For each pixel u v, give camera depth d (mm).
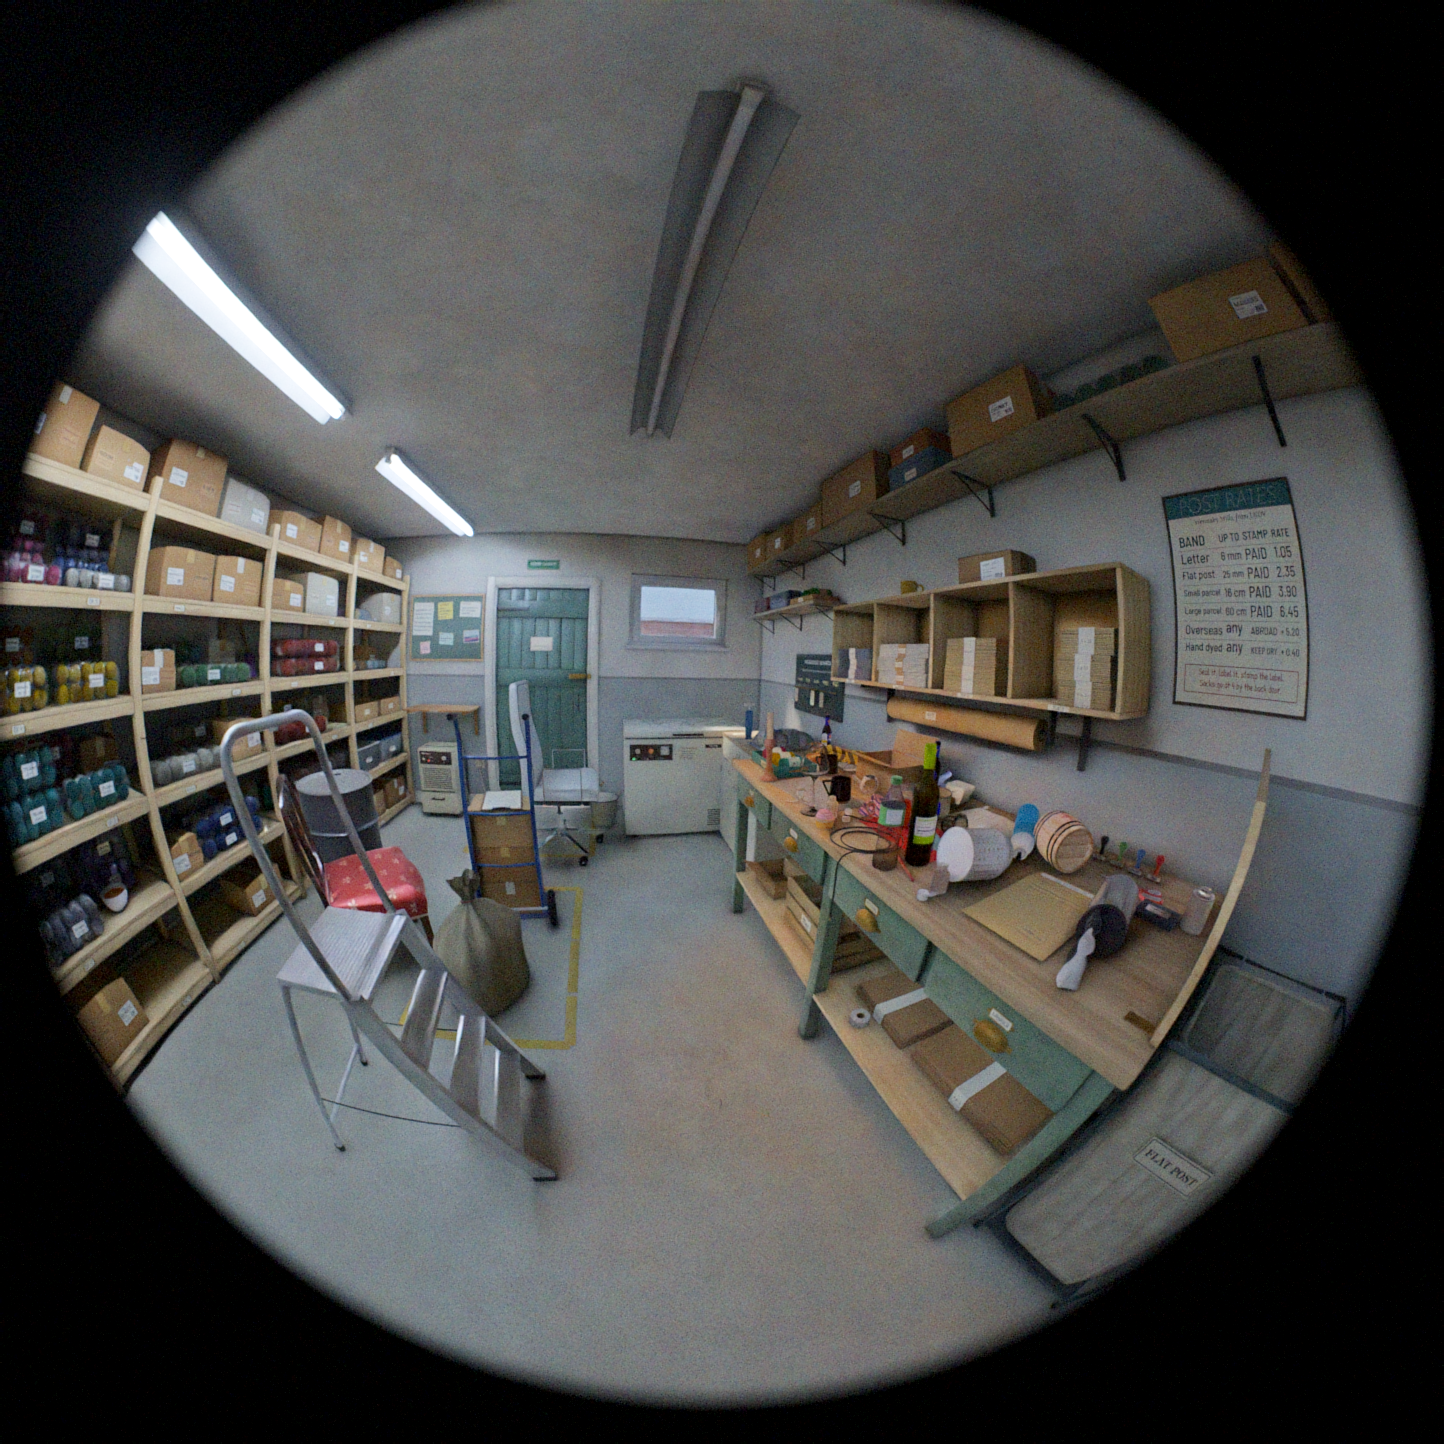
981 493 1336
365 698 2771
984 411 990
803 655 2987
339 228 264
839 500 1983
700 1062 1066
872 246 600
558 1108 783
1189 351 262
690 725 3276
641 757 2998
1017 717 1112
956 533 1507
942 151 245
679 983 1507
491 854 1818
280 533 1312
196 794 930
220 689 958
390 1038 428
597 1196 479
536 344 1025
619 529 3351
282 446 1081
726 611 3820
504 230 514
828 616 2489
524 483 2247
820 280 764
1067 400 706
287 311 414
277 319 414
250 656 1332
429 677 3161
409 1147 430
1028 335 731
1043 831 832
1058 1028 324
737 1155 668
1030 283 529
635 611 3636
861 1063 811
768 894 1842
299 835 987
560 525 3168
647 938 1827
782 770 1764
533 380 1235
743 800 1933
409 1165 366
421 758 2871
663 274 718
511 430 1594
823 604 2410
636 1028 1218
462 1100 506
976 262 541
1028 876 760
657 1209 461
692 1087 948
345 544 2002
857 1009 1017
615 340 1063
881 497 1635
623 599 3551
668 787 3068
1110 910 431
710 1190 539
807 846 1267
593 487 2406
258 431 873
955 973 586
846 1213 413
